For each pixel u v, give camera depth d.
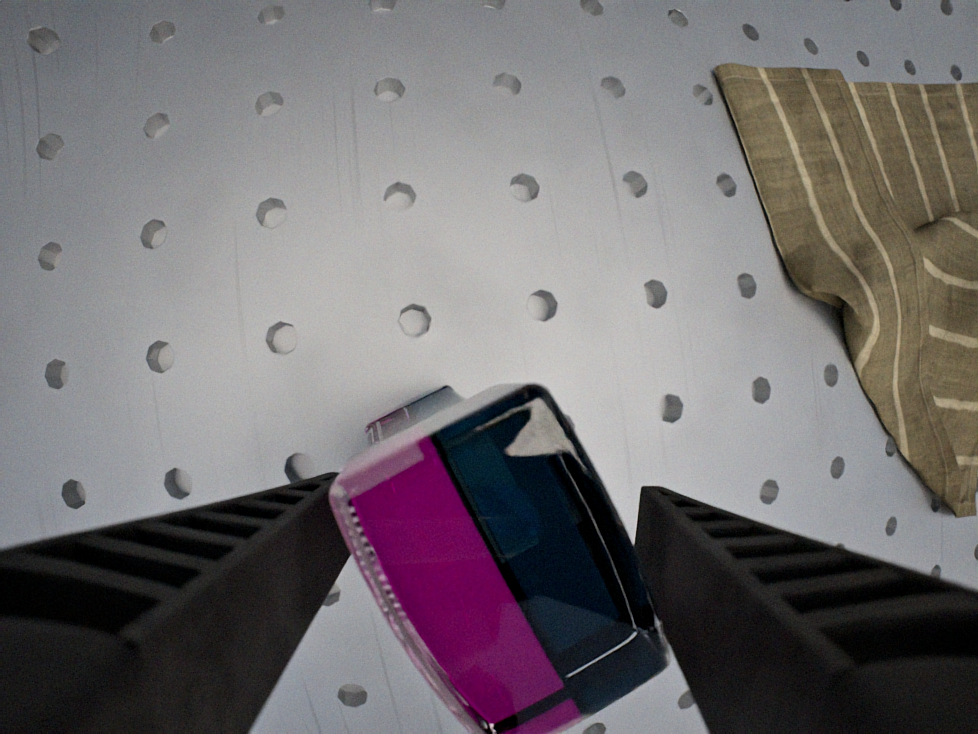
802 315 0.243
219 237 0.190
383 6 0.216
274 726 0.185
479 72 0.213
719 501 0.229
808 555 0.057
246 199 0.192
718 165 0.236
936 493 0.255
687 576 0.067
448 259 0.208
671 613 0.071
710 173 0.235
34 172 0.172
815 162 0.248
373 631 0.196
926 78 0.283
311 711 0.189
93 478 0.175
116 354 0.179
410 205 0.218
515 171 0.215
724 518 0.076
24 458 0.168
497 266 0.212
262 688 0.053
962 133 0.286
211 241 0.189
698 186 0.233
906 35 0.281
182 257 0.186
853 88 0.263
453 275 0.208
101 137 0.178
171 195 0.185
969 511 0.271
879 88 0.268
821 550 0.059
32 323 0.171
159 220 0.185
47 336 0.172
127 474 0.178
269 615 0.057
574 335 0.217
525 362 0.213
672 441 0.225
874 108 0.266
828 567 0.055
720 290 0.233
